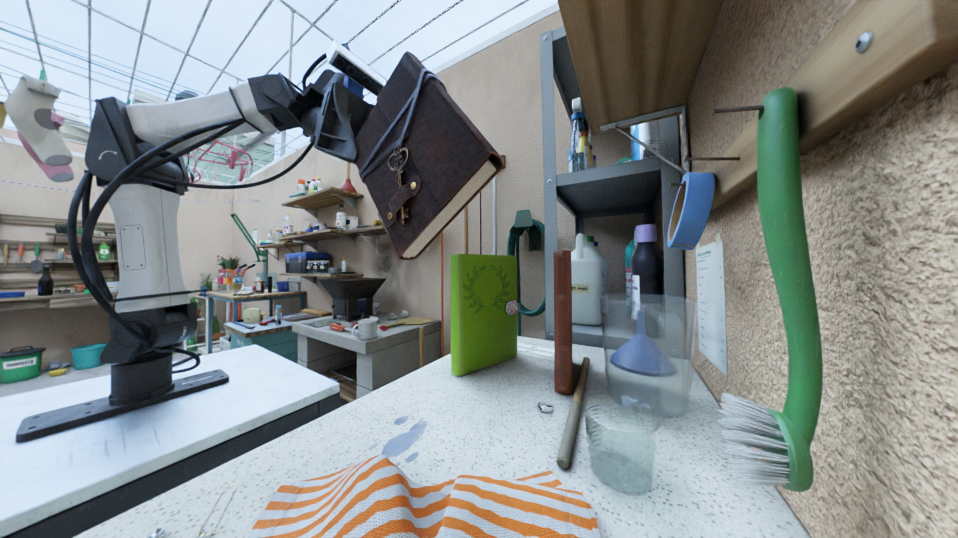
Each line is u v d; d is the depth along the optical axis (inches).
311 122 16.06
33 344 95.55
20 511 7.83
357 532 5.76
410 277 66.89
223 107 15.44
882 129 4.60
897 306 4.43
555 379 14.66
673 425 11.33
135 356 14.01
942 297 3.76
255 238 128.46
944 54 3.27
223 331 144.78
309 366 56.88
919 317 4.08
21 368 86.90
